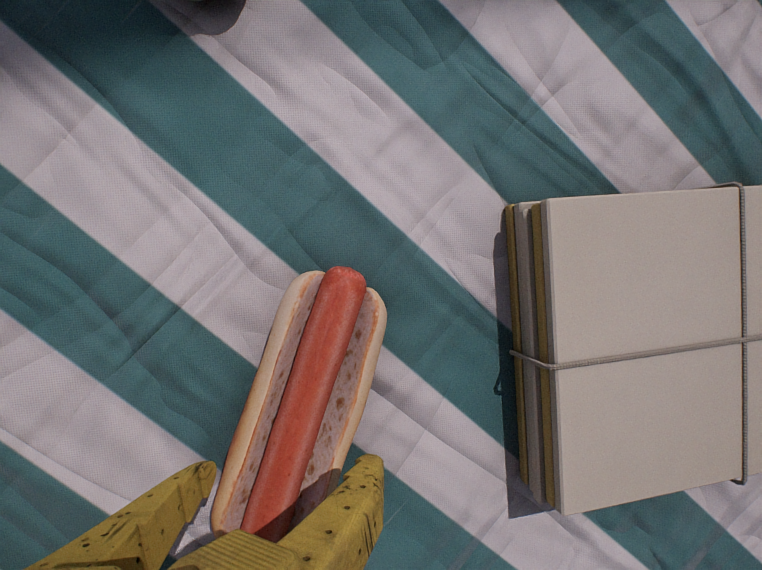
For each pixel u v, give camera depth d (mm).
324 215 200
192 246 191
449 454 218
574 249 185
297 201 198
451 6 204
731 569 255
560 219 183
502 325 219
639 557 242
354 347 181
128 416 191
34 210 180
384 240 206
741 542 254
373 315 173
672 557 246
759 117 238
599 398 191
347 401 180
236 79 190
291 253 199
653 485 199
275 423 174
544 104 215
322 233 201
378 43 199
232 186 193
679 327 196
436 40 204
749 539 255
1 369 181
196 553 81
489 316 217
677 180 231
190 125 188
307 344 169
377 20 199
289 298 170
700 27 228
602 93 220
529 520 229
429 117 206
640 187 227
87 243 184
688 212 193
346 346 173
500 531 226
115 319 188
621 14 219
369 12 198
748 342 204
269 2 190
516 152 214
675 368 197
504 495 225
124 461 192
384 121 202
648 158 227
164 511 123
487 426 221
